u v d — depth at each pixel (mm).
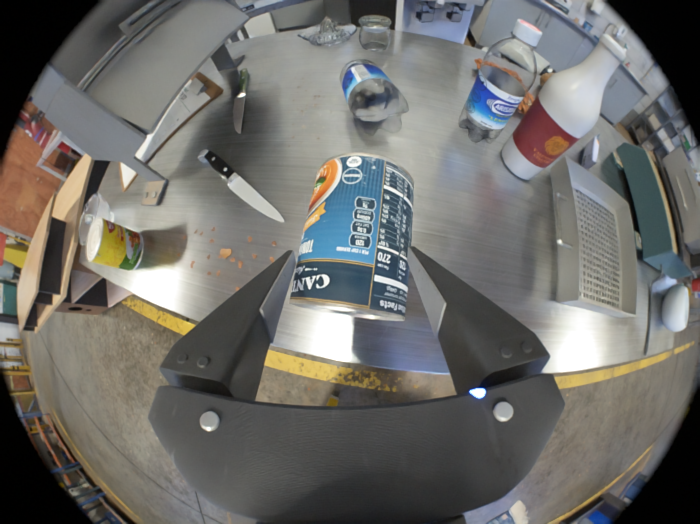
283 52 383
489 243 282
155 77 165
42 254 233
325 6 1096
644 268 247
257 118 339
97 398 956
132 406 955
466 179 299
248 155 324
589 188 270
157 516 689
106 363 1016
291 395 966
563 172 254
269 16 1144
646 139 842
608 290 253
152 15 86
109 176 362
